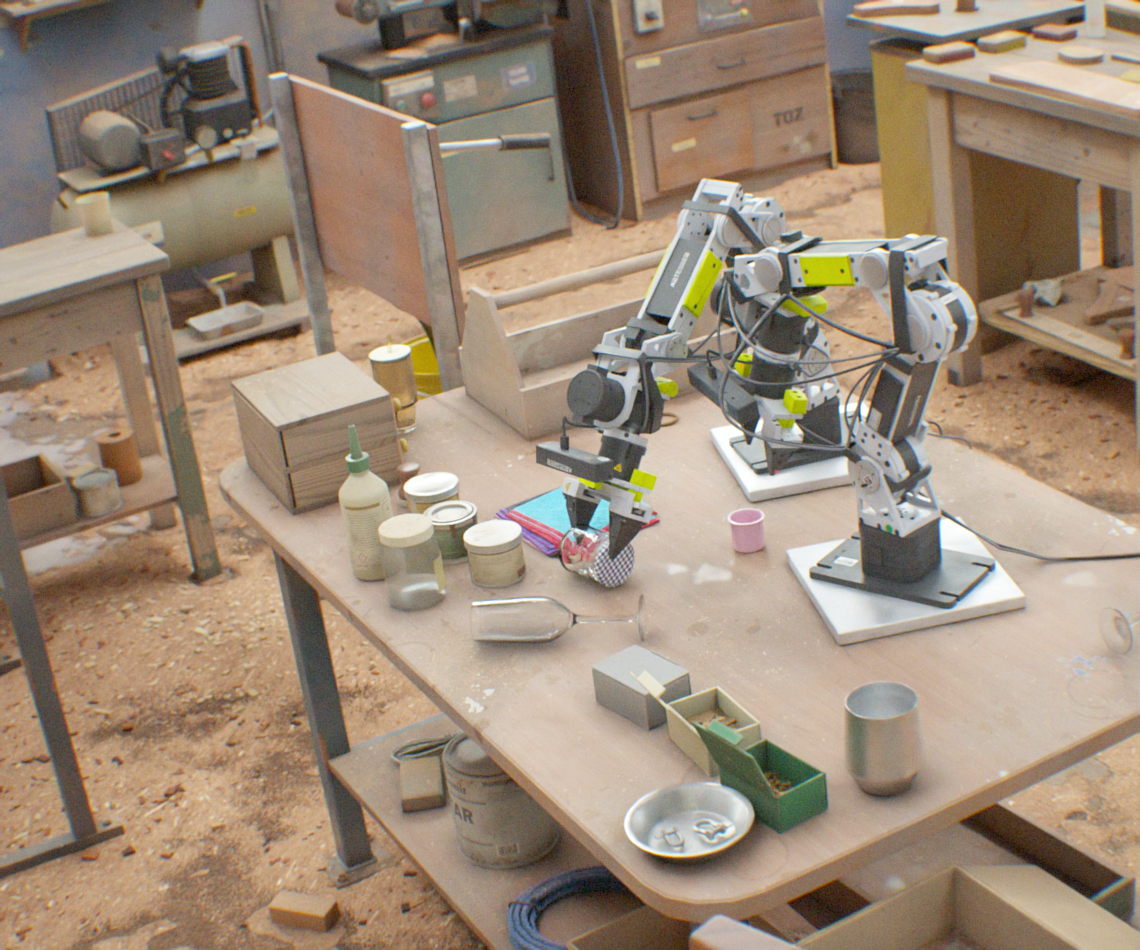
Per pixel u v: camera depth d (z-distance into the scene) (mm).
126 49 6235
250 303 6066
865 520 2458
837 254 2339
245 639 4213
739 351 2422
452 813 3098
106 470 4508
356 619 2629
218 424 5458
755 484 2794
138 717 3986
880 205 6549
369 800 3162
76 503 4550
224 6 6346
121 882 3428
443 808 3115
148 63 6285
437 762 3187
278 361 5854
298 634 3199
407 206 3570
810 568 2516
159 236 5896
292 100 3960
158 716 3986
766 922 2493
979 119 4610
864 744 2041
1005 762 2098
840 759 2151
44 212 6274
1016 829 2788
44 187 6248
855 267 2323
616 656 2327
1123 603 2377
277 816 3589
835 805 2071
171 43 6301
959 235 4824
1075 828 3225
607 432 2591
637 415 2577
